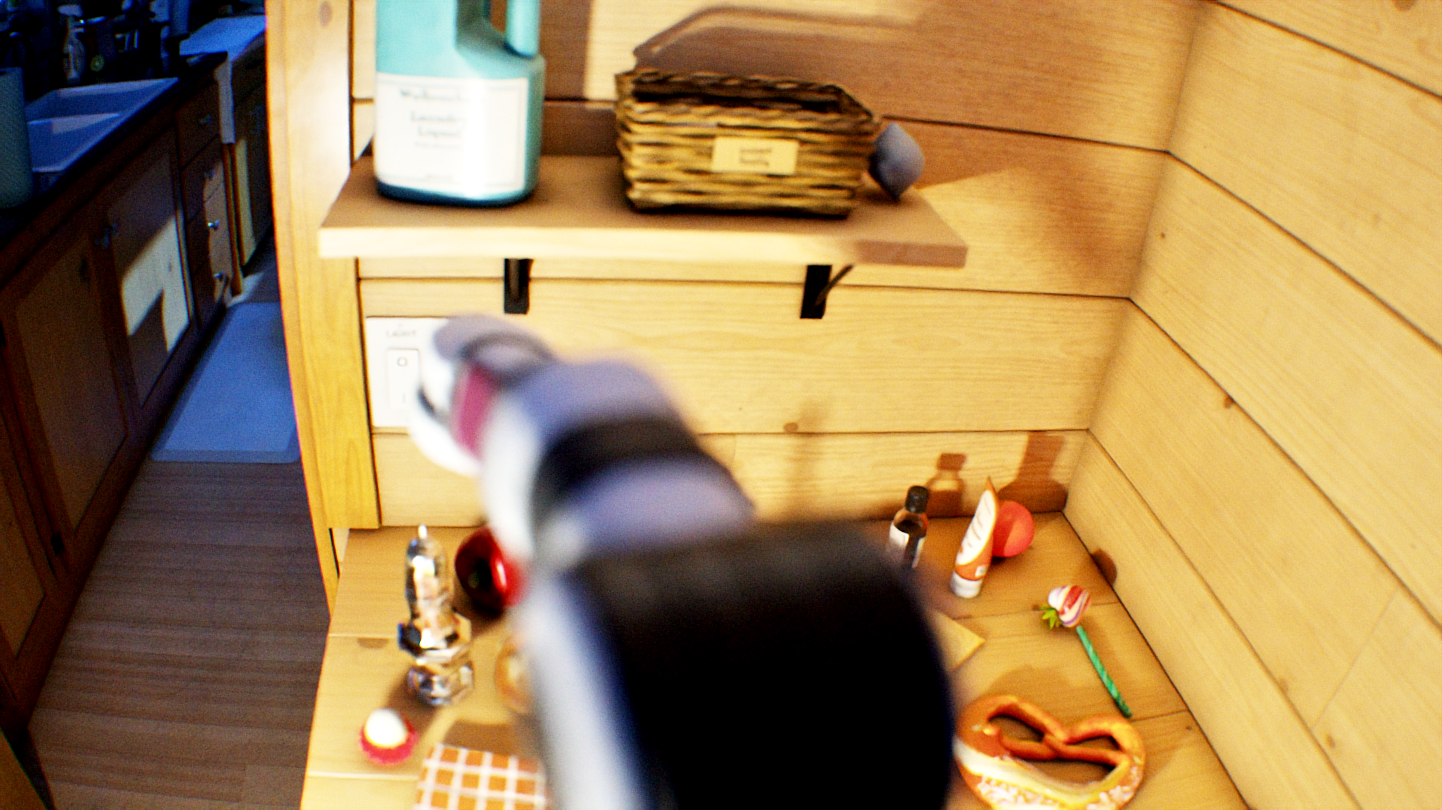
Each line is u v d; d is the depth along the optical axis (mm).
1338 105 675
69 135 2144
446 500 988
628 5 772
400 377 895
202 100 2725
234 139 3058
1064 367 1039
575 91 802
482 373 323
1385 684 619
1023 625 966
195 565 2115
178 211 2604
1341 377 691
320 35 720
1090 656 927
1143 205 953
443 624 767
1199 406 885
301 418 905
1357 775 633
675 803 132
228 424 2609
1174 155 917
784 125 700
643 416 218
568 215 707
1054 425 1078
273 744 1725
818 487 1062
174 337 2641
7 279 1600
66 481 1880
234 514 2299
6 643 1515
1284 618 748
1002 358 1018
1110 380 1046
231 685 1830
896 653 150
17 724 1543
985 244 946
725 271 914
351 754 733
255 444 2547
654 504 190
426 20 632
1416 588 598
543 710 148
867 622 153
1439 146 570
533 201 726
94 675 1757
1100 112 891
